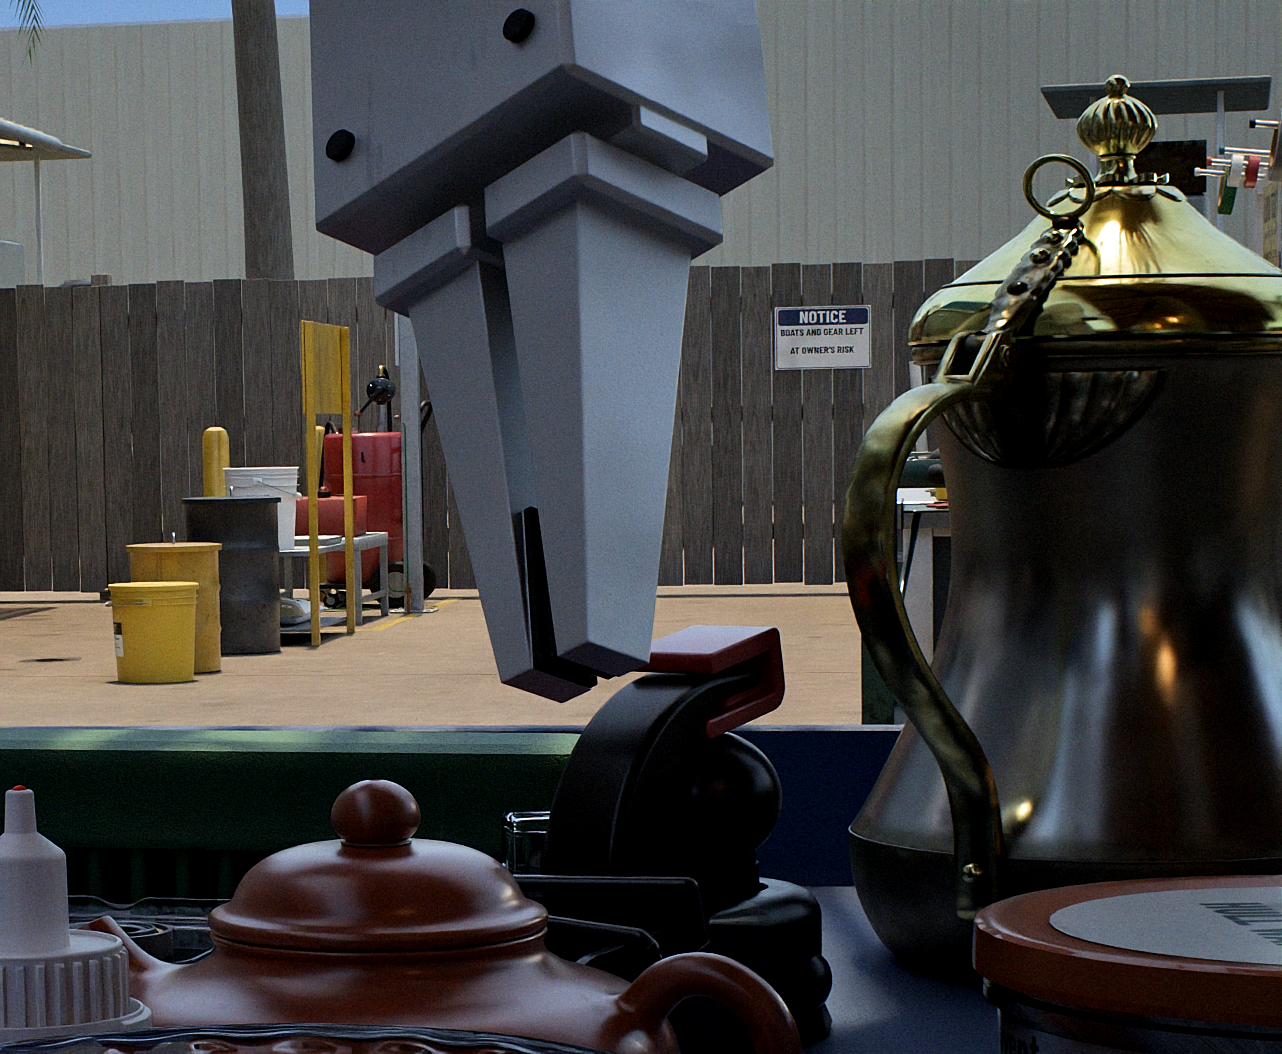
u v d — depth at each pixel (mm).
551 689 533
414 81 571
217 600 12074
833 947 896
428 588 16595
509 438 546
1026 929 609
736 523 16872
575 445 530
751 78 570
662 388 544
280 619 13608
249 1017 575
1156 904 643
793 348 16725
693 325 16816
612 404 535
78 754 935
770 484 16819
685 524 16921
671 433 542
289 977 583
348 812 600
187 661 11630
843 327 16668
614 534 527
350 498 14227
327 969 581
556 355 539
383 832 599
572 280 540
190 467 17383
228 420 17318
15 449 17551
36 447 17529
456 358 558
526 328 546
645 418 539
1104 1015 583
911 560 4922
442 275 564
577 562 523
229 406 17310
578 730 1033
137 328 17365
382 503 16197
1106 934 607
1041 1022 594
